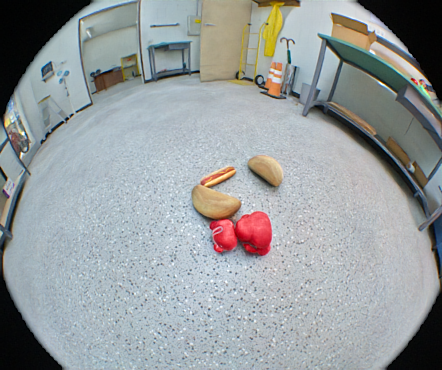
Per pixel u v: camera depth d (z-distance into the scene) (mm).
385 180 686
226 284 337
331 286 316
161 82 2027
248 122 870
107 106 1355
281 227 442
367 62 384
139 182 525
